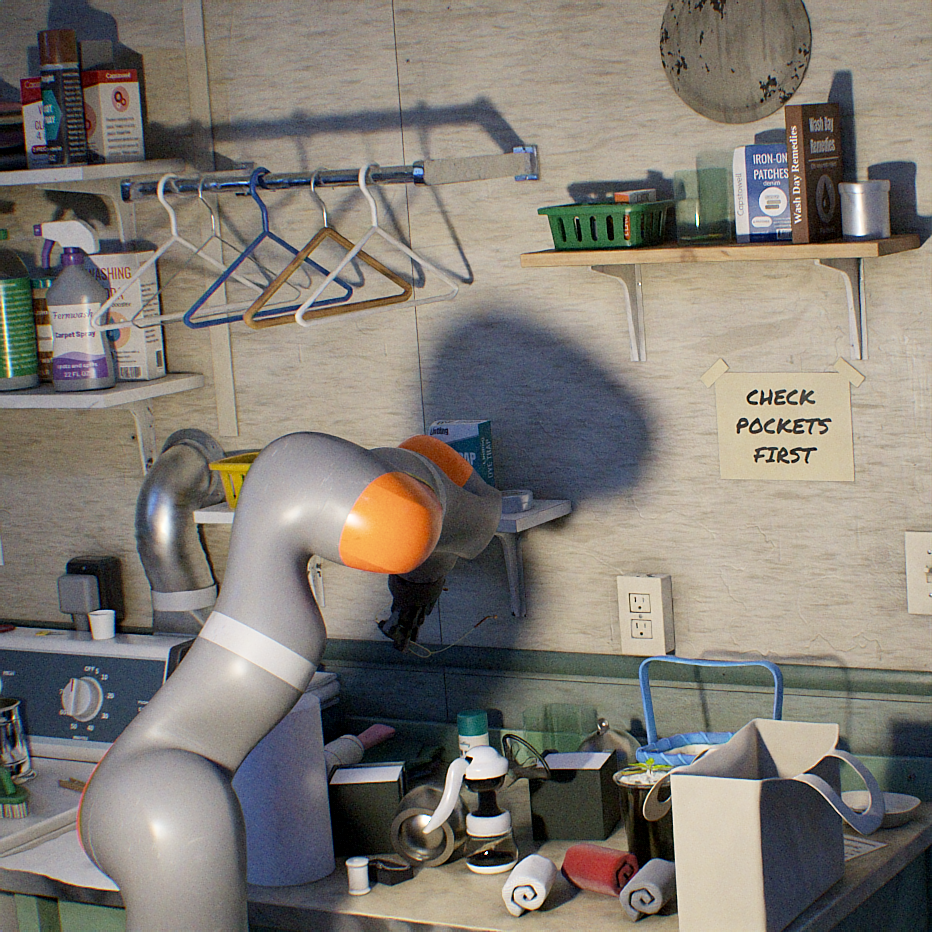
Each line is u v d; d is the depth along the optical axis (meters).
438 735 3.604
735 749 2.914
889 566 3.232
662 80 3.263
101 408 3.676
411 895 2.991
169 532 3.651
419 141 3.460
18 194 3.830
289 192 3.582
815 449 3.251
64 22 3.727
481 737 3.470
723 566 3.350
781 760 2.969
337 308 3.257
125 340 3.653
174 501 3.655
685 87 3.240
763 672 3.341
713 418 3.317
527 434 3.461
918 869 3.157
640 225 3.188
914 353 3.162
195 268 3.688
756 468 3.297
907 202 3.130
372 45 3.469
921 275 3.138
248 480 2.708
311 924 2.969
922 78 3.090
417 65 3.440
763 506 3.305
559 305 3.399
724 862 2.728
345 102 3.508
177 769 2.603
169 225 3.697
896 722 3.267
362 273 3.546
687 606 3.387
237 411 3.697
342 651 3.674
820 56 3.150
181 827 2.560
